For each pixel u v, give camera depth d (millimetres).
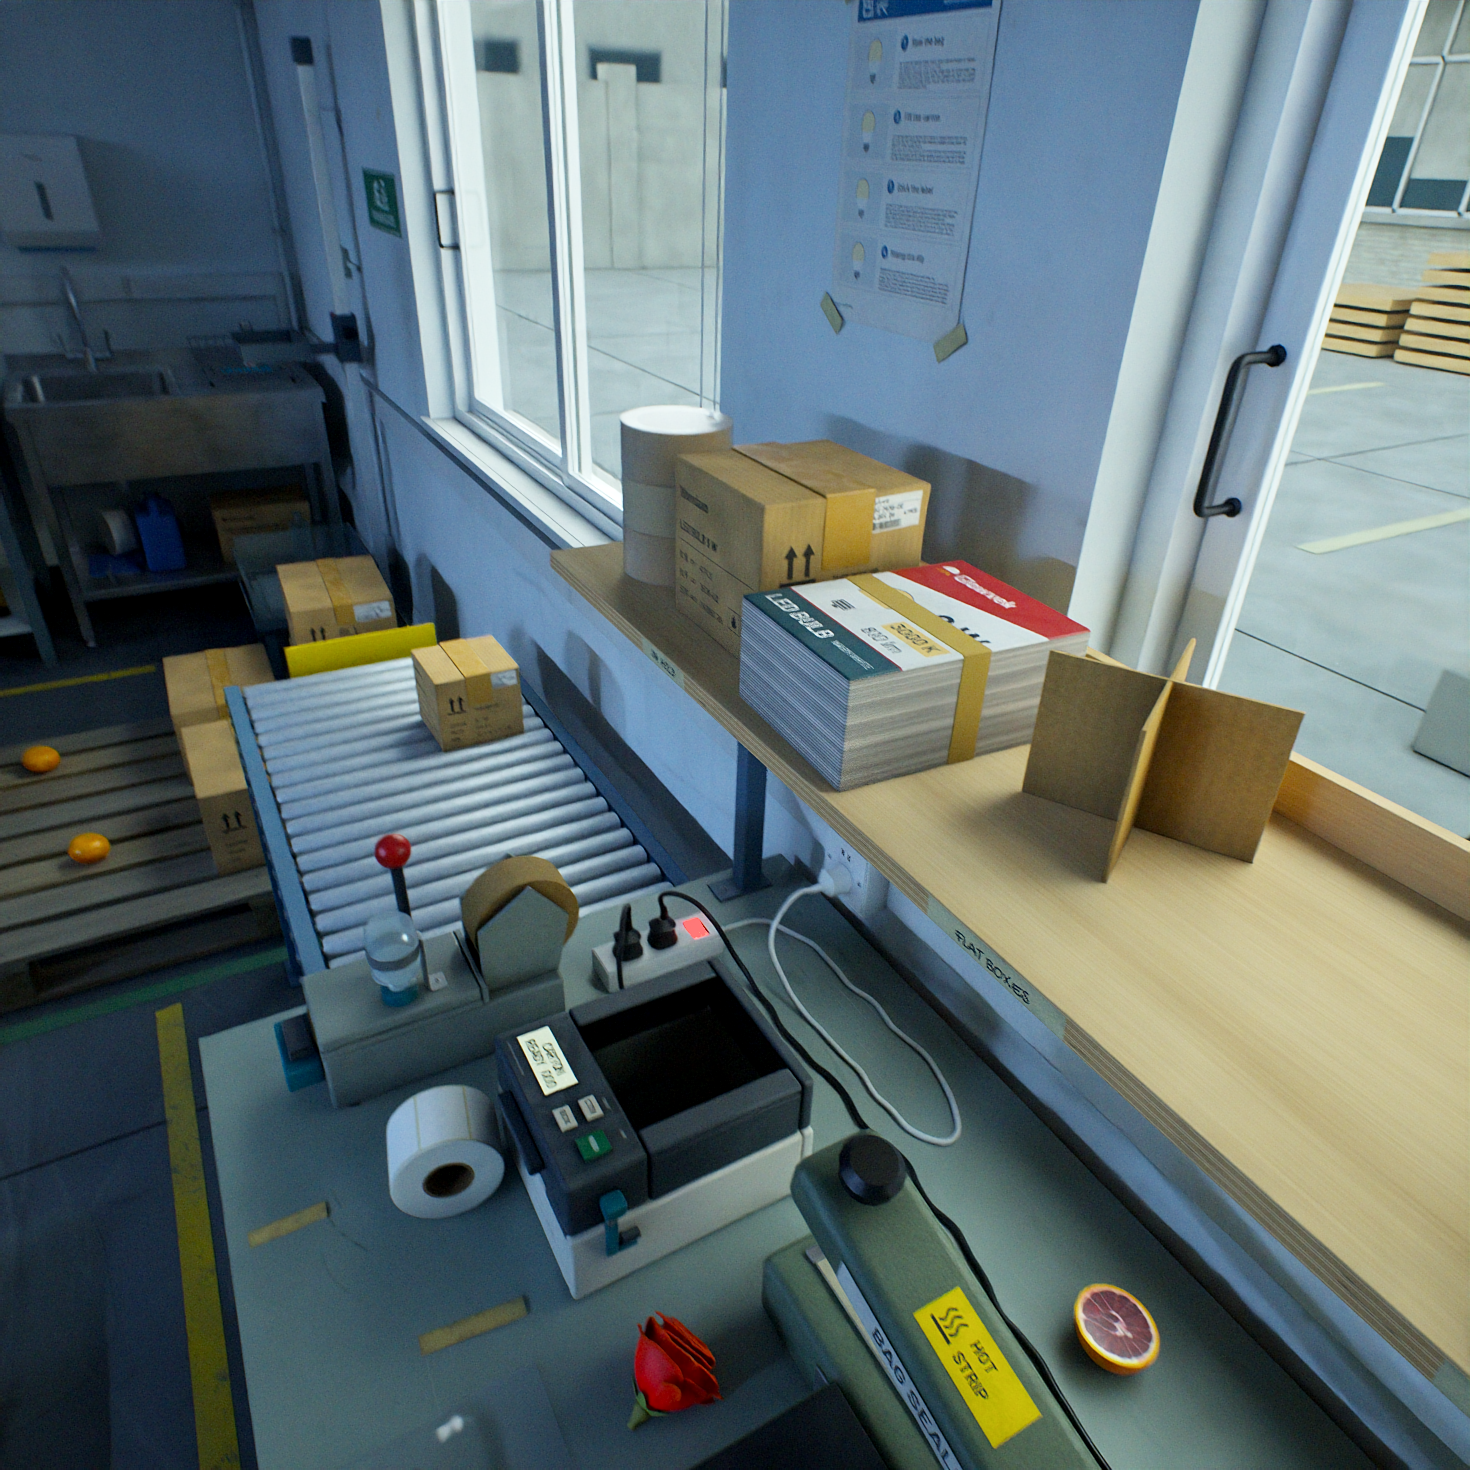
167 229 3783
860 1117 1057
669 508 947
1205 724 606
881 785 691
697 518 854
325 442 3811
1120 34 743
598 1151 838
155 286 3821
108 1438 1511
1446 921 587
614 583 988
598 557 1048
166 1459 1489
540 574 2212
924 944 1225
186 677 2792
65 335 3777
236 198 3842
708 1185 901
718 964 1039
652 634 889
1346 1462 802
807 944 1291
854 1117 1061
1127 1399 835
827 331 1124
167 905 2314
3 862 2429
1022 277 869
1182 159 740
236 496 4024
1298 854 638
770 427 1269
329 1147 1013
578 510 2107
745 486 792
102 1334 1636
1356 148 720
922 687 669
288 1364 837
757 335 1249
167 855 2477
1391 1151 449
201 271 3889
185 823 2594
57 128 3517
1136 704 623
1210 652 911
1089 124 781
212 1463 1485
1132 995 526
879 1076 1112
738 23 1143
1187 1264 960
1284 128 728
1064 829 653
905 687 662
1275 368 803
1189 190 756
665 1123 869
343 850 1594
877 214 1008
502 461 2412
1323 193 745
